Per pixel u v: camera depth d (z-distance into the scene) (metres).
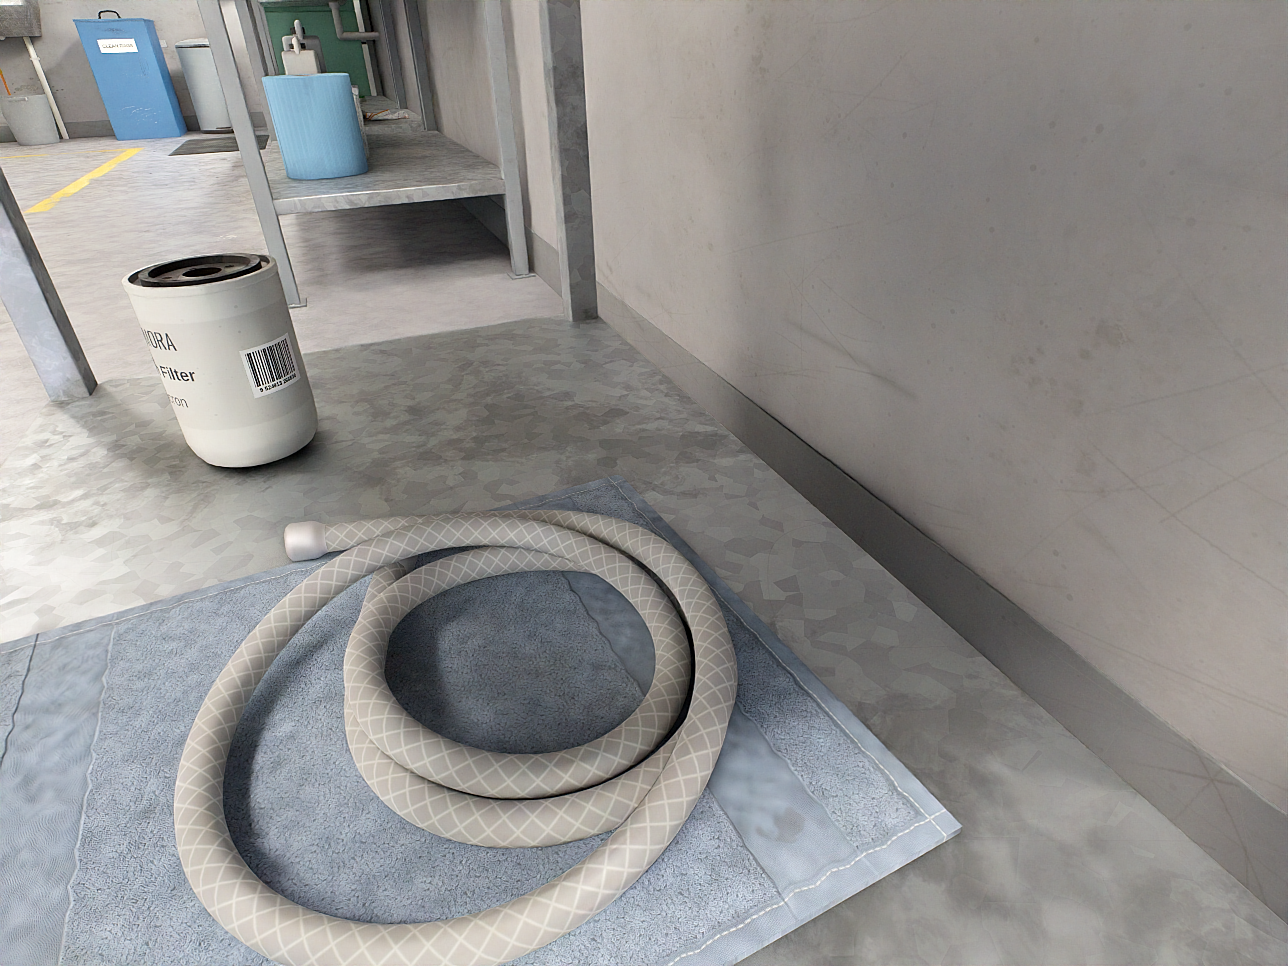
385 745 0.293
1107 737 0.515
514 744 0.323
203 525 0.487
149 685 0.360
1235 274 0.380
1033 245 0.488
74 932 0.259
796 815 0.290
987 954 0.249
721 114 0.824
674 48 0.893
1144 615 0.471
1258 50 0.351
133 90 4.750
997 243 0.514
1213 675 0.437
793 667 0.358
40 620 0.410
